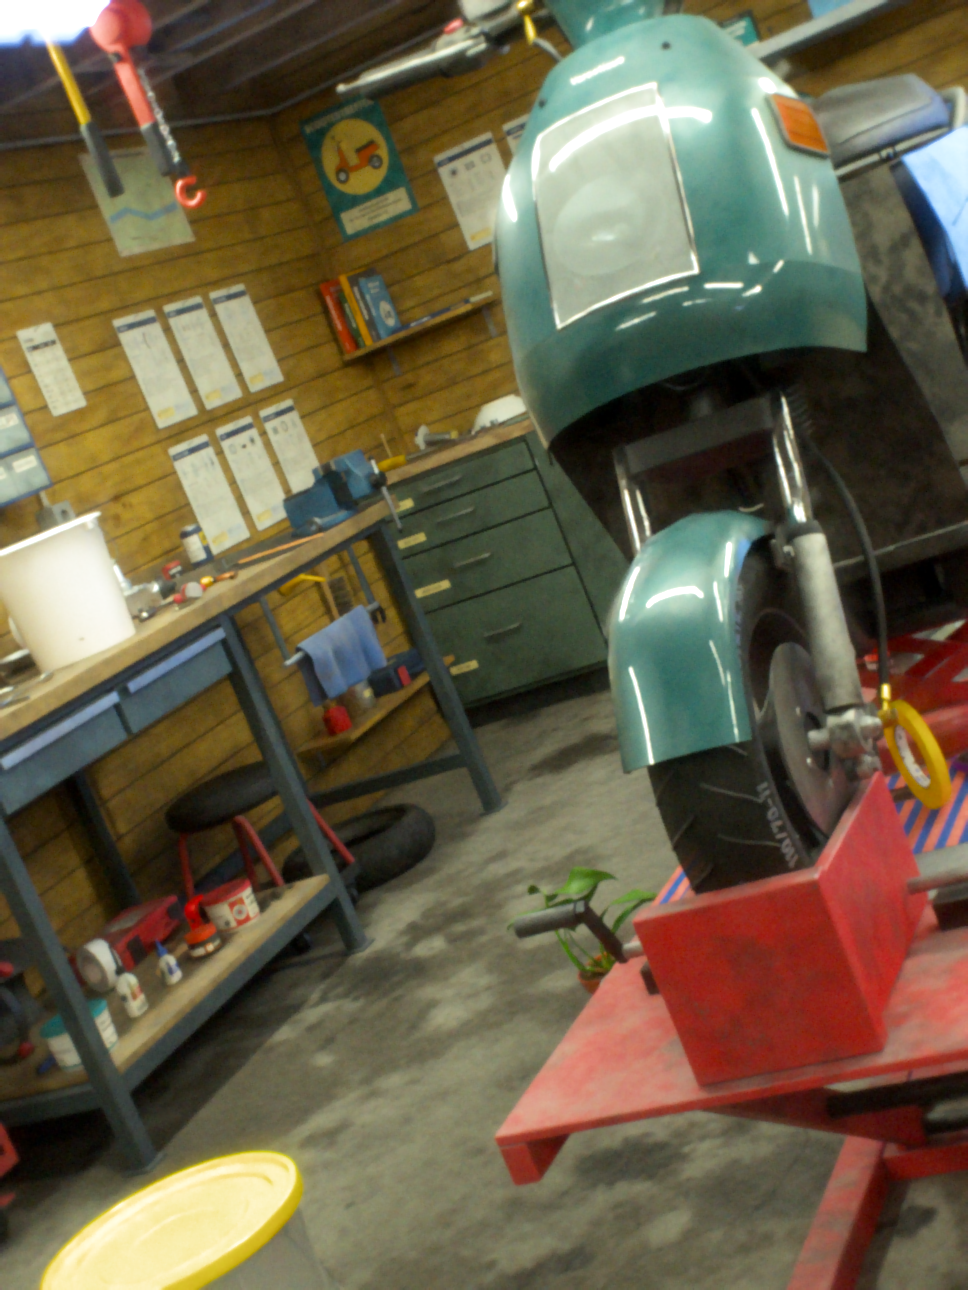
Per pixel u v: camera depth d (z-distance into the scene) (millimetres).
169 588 4532
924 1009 1759
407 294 6554
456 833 5176
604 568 6005
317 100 6462
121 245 5553
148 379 5475
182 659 4154
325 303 6510
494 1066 3471
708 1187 2719
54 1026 3749
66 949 4124
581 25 2125
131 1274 2234
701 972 1749
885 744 2570
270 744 4402
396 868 4959
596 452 2192
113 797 4859
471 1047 3607
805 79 5871
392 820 5218
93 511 5106
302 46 5859
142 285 5594
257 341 6045
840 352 2073
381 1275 2856
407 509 6193
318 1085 3735
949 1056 1663
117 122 5717
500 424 6194
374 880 4939
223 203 6114
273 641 5676
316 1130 3513
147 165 5788
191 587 4347
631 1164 2883
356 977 4301
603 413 2102
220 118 6197
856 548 2213
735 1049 1761
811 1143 2724
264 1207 2274
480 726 6402
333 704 5635
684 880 2372
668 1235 2633
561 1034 3492
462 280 6467
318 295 6483
